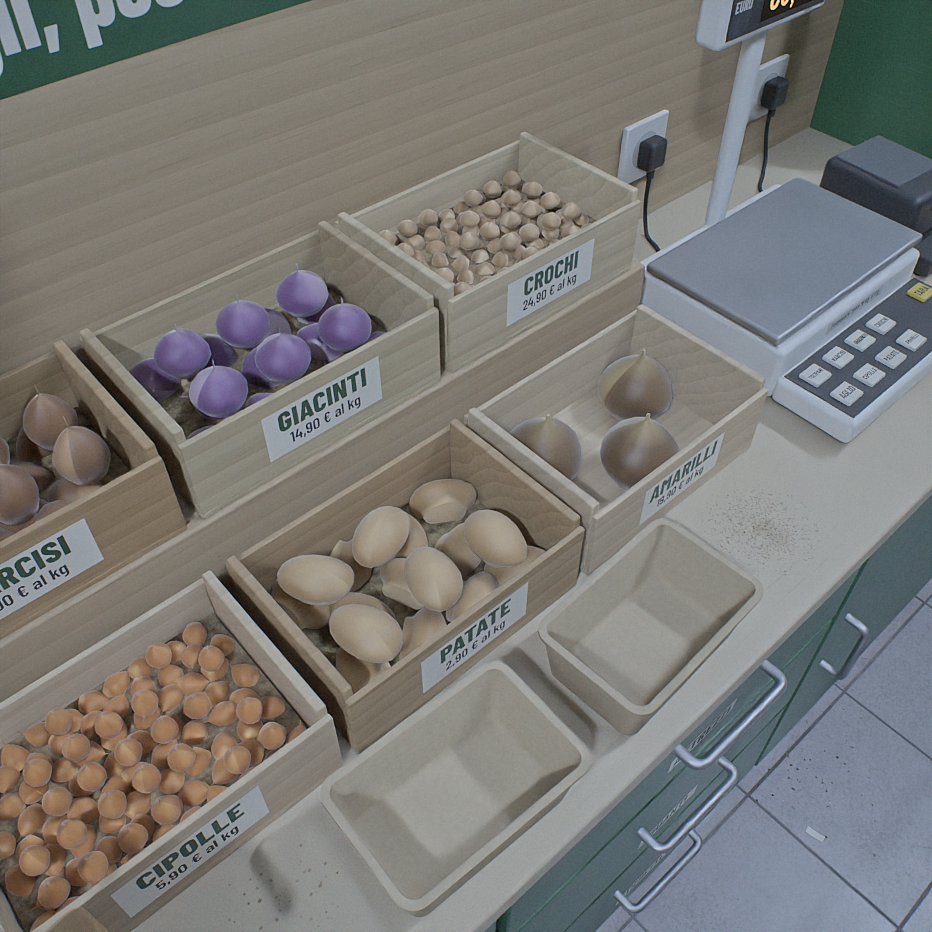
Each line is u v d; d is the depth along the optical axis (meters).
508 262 0.922
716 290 1.015
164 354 0.774
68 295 0.759
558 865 0.833
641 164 1.187
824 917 1.411
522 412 0.960
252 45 0.744
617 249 0.947
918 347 1.022
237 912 0.660
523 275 0.861
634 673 0.792
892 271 1.072
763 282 1.025
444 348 0.861
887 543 1.093
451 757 0.740
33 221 0.703
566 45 0.995
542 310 0.916
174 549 0.738
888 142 1.235
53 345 0.757
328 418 0.784
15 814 0.662
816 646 1.168
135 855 0.636
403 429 0.860
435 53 0.879
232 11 0.715
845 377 0.990
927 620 1.791
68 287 0.755
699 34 0.907
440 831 0.699
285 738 0.687
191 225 0.803
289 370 0.770
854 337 1.030
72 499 0.708
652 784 0.923
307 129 0.829
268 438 0.747
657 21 1.077
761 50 0.971
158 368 0.782
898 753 1.599
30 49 0.630
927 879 1.448
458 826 0.701
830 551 0.886
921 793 1.548
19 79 0.636
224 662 0.748
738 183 1.366
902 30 1.298
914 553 1.331
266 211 0.850
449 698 0.704
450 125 0.946
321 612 0.792
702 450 0.887
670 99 1.184
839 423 0.955
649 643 0.813
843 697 1.677
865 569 1.088
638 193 1.257
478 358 0.887
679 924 1.408
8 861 0.641
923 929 1.396
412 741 0.699
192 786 0.671
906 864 1.465
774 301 1.000
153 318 0.814
